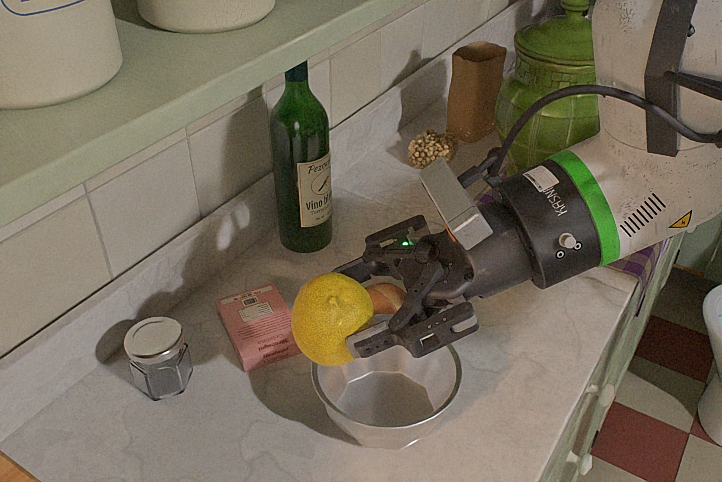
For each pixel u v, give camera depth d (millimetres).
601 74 493
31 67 403
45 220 693
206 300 874
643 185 525
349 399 743
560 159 555
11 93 408
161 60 483
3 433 698
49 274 719
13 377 685
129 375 773
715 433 1714
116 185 756
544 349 805
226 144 892
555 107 944
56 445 698
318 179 880
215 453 690
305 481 664
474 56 1199
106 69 439
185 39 515
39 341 705
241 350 774
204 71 468
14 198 358
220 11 512
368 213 1030
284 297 878
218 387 759
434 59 1300
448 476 669
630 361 1788
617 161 532
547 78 939
